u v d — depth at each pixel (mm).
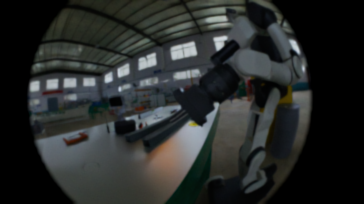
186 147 401
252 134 468
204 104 259
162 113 1305
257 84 404
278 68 165
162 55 14104
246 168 396
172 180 215
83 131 646
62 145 319
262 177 362
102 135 587
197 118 268
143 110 7132
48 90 10050
